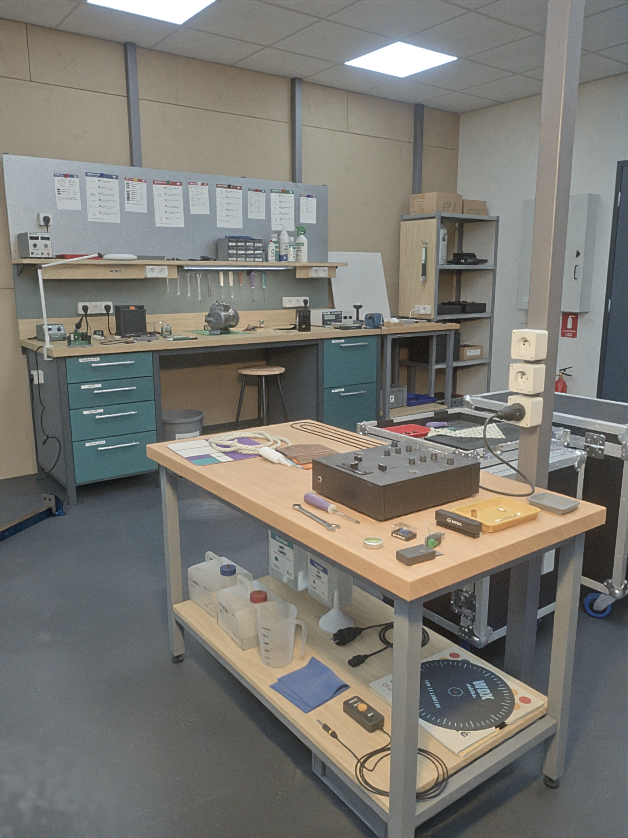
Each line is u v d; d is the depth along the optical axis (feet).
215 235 15.605
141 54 14.191
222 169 15.749
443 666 5.993
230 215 15.747
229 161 15.821
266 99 16.122
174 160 15.017
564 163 5.196
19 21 12.703
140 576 9.492
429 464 5.194
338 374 15.611
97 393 12.262
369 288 18.705
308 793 5.527
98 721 6.415
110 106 13.994
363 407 16.260
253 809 5.361
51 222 13.265
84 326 14.098
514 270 19.192
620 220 16.512
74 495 12.331
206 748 6.051
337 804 5.412
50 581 9.336
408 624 4.066
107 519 11.696
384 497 4.719
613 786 5.604
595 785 5.615
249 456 6.463
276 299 16.914
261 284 16.576
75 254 13.049
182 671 7.223
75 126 13.652
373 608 7.126
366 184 18.377
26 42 12.866
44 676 7.132
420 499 4.938
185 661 7.409
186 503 12.514
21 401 13.939
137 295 14.731
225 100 15.499
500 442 7.201
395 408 17.744
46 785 5.612
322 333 15.001
